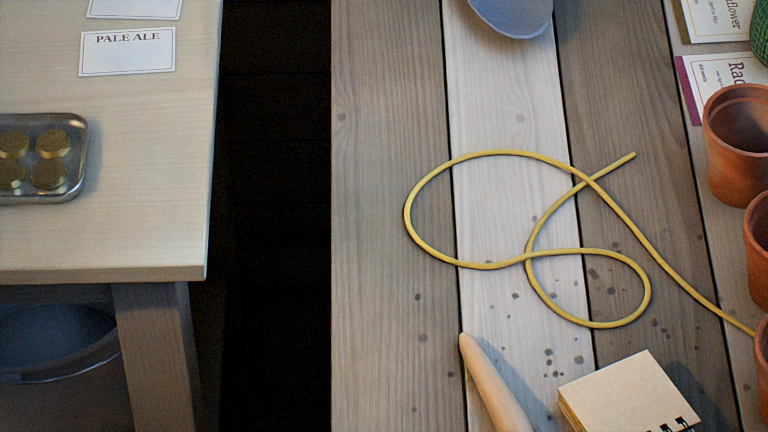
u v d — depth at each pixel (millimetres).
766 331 1333
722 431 1350
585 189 1517
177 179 1660
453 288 1444
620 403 1341
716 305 1432
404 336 1412
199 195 1646
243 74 2294
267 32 2244
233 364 2418
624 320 1415
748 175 1463
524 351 1401
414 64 1621
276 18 2229
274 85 2308
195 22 1805
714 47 1634
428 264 1461
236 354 2429
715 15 1658
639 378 1357
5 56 1772
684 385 1379
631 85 1601
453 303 1434
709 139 1460
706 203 1505
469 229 1487
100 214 1631
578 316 1424
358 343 1407
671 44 1639
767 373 1295
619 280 1449
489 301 1435
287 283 2503
